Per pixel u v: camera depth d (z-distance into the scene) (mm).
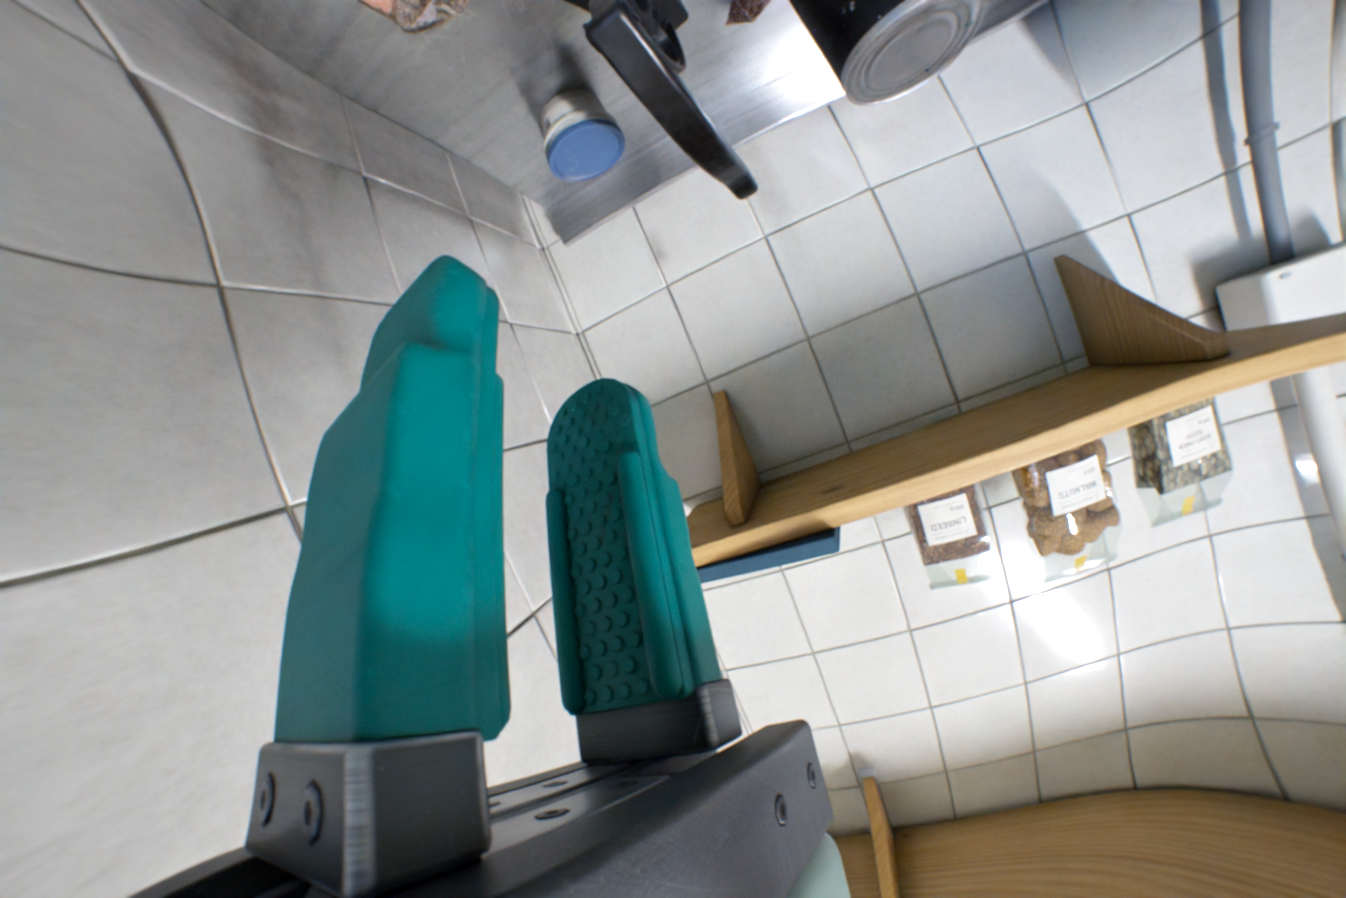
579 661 79
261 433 215
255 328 222
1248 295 350
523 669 336
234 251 216
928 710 600
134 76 196
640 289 604
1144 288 404
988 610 545
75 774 119
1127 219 394
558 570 87
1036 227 433
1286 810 448
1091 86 376
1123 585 476
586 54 336
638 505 82
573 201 568
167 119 199
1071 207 413
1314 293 330
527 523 406
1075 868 460
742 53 396
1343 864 414
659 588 74
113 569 137
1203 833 446
